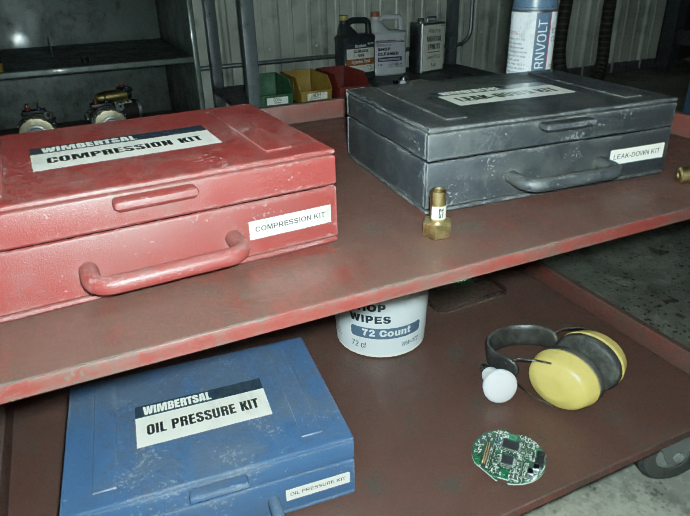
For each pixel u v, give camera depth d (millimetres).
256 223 484
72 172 453
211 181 453
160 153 493
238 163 464
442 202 518
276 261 498
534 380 808
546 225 551
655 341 905
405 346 918
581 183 582
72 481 606
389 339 901
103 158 483
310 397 713
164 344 395
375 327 890
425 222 528
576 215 570
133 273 415
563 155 608
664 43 3943
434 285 476
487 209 589
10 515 673
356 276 471
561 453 736
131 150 502
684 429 768
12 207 395
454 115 577
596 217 564
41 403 844
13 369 373
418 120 571
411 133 572
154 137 537
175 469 617
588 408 807
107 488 594
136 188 429
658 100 625
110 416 689
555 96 652
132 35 2607
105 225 428
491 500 675
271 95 2391
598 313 1000
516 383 814
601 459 726
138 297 450
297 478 648
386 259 497
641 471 886
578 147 611
